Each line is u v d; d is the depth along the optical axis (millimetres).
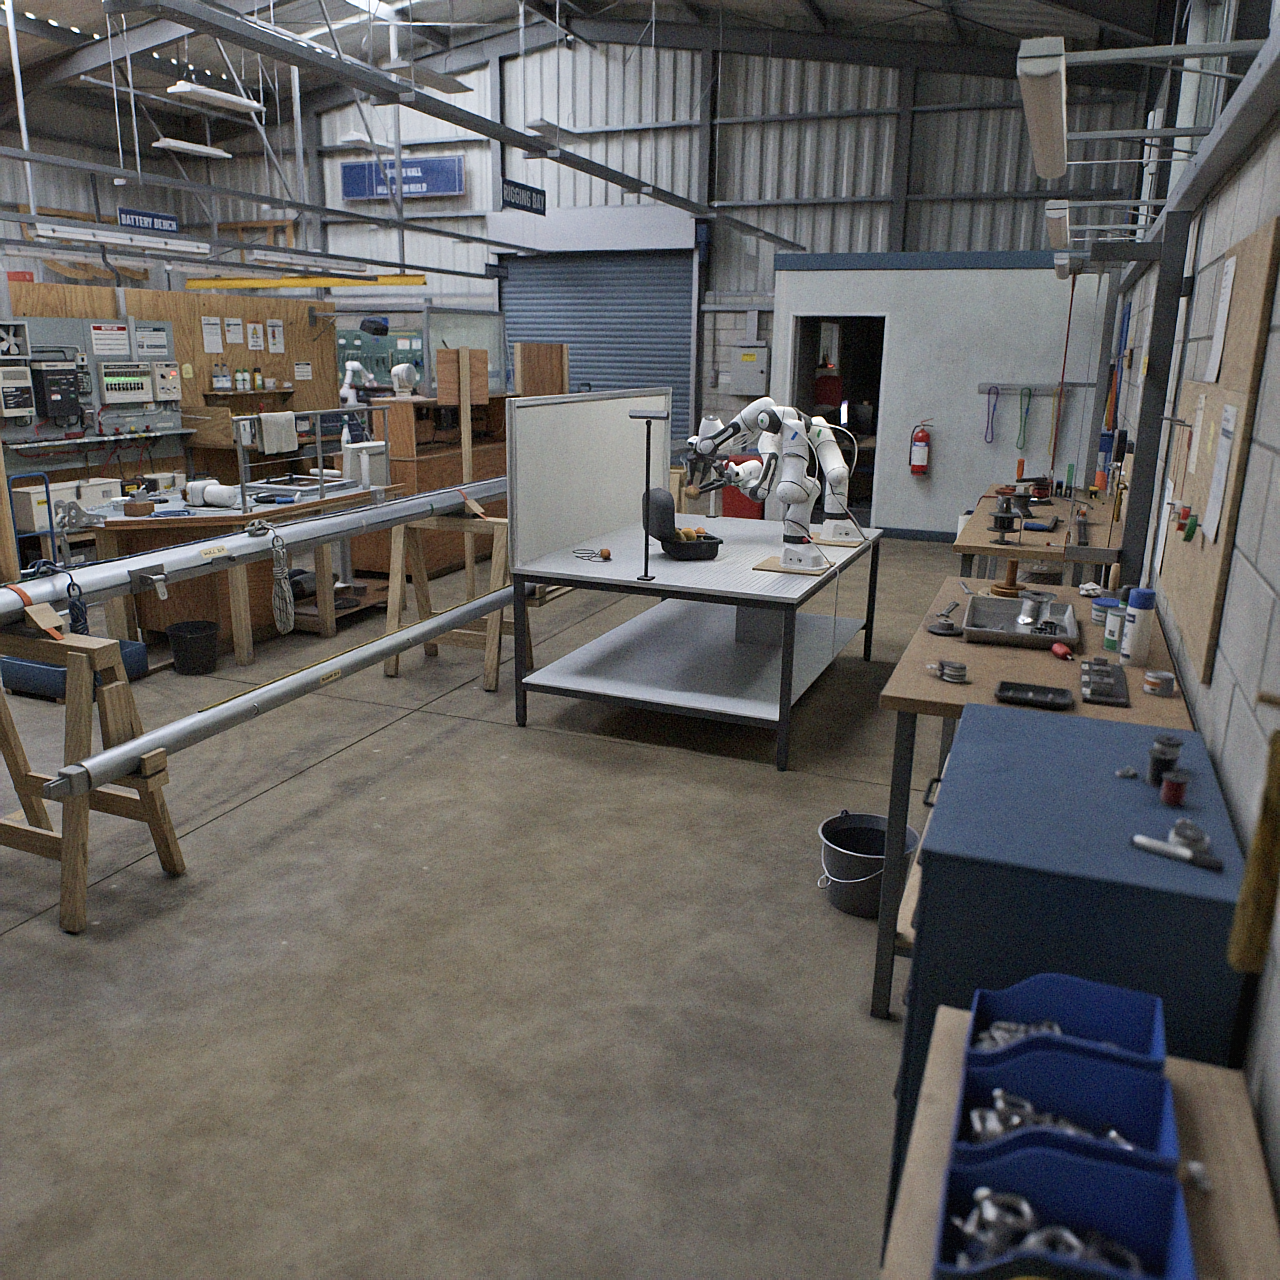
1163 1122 1254
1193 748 2098
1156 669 2731
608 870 3514
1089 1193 1144
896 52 12829
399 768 4334
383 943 3062
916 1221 1203
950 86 12804
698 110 13996
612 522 5582
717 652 5232
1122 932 1578
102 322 7868
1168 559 3169
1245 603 1993
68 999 2768
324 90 15836
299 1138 2298
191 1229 2051
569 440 5011
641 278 14614
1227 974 1535
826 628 5716
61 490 7360
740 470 5264
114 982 2847
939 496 9623
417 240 16010
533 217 14694
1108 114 12240
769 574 4563
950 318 9212
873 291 9396
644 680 4774
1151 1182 1116
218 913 3206
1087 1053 1337
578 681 4745
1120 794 1872
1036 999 1501
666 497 4722
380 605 7040
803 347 10062
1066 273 7908
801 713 5065
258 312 9498
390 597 5488
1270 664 1719
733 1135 2330
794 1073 2535
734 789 4178
